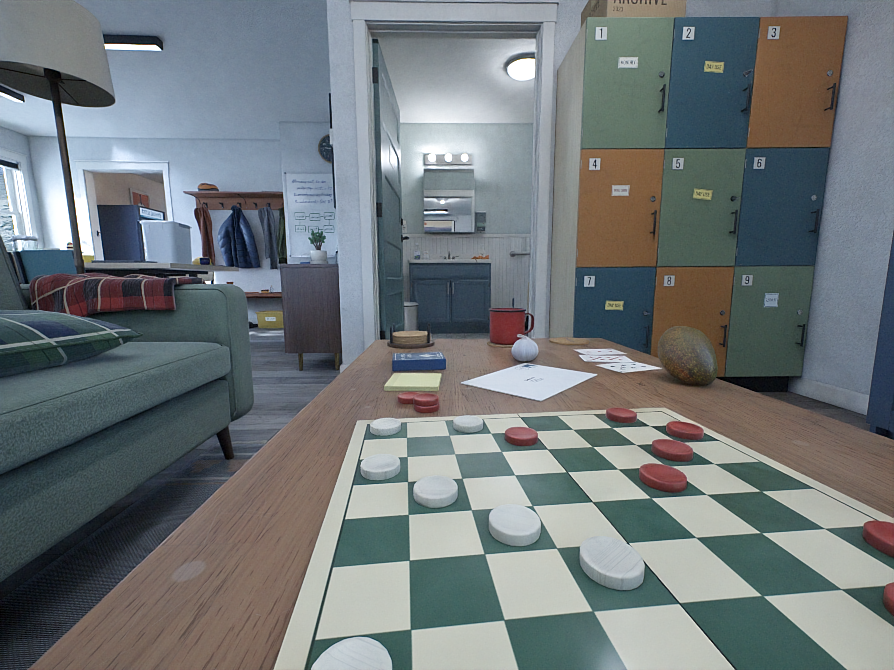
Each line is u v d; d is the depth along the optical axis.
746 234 1.944
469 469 0.310
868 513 0.253
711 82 1.847
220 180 5.146
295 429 0.404
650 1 1.865
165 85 3.711
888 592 0.181
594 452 0.340
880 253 1.708
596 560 0.201
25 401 0.618
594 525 0.239
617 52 1.820
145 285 1.158
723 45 1.827
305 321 2.565
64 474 0.690
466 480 0.293
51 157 5.063
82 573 0.823
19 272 2.505
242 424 1.670
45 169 5.080
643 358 0.758
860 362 1.789
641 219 1.922
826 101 1.871
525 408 0.466
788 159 1.902
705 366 0.545
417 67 3.389
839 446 0.360
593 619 0.174
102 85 1.387
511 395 0.518
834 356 1.903
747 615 0.176
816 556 0.214
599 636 0.166
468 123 4.580
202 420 1.083
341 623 0.172
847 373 1.845
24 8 1.228
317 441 0.373
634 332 1.996
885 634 0.168
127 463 0.826
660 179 1.899
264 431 1.590
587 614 0.176
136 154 5.081
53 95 1.375
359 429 0.394
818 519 0.246
